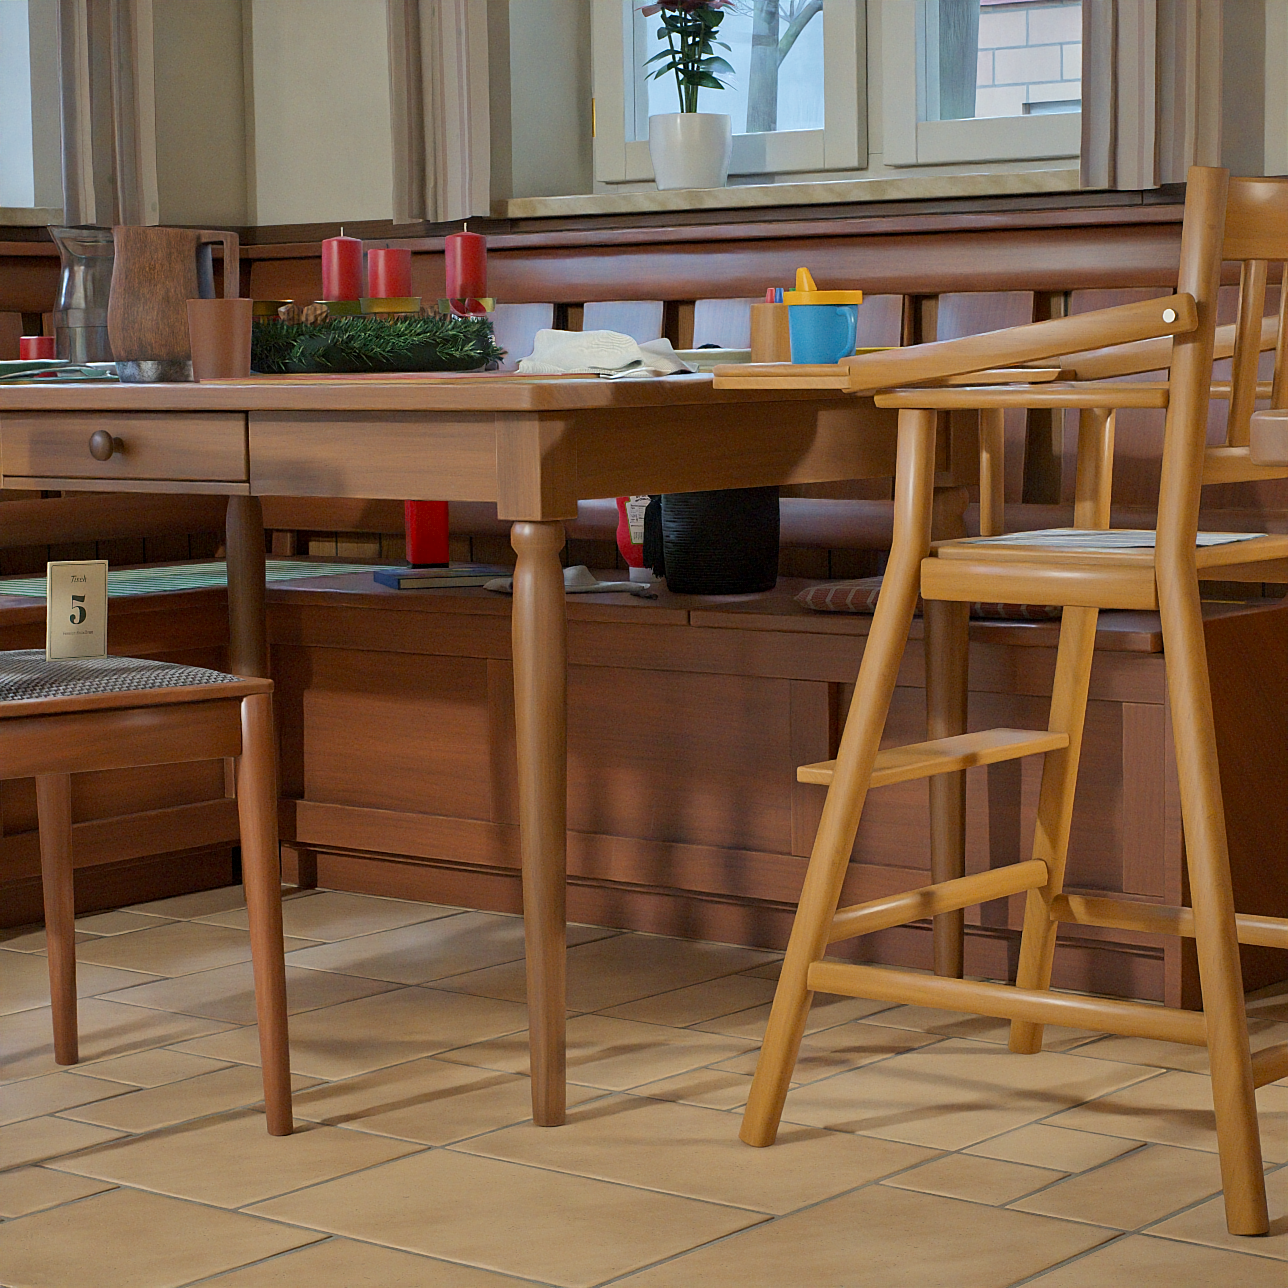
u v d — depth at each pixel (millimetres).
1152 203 4121
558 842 3148
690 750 4101
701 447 3299
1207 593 4119
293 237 5115
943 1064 3423
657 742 4135
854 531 4361
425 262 4885
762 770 4030
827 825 3050
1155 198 4117
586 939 4169
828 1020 3653
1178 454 2816
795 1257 2716
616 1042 3556
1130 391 2835
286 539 5103
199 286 3592
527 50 4832
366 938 4201
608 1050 3517
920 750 3212
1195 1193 2895
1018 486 4206
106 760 3030
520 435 3101
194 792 4531
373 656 4448
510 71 4804
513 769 4271
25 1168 3047
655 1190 2943
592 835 4192
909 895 3191
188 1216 2872
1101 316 2821
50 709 2986
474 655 4298
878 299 4356
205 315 3460
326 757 4523
